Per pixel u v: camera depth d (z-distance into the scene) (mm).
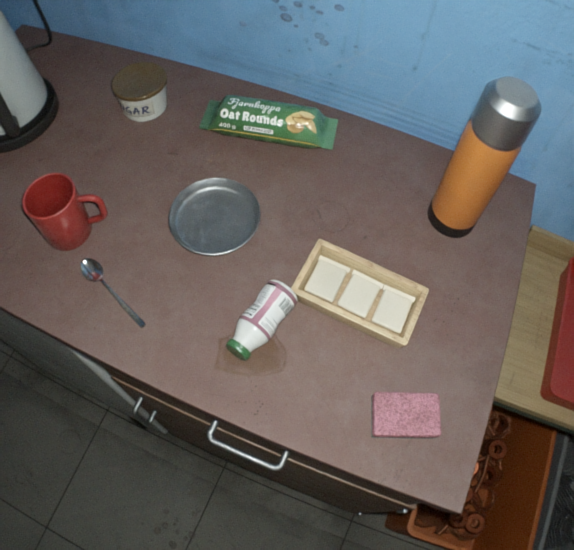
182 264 697
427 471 580
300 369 635
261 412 608
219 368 630
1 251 694
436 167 798
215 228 716
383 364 642
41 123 786
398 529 1183
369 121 837
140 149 790
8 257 690
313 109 756
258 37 779
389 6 641
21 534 1275
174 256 702
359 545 1319
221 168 777
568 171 744
